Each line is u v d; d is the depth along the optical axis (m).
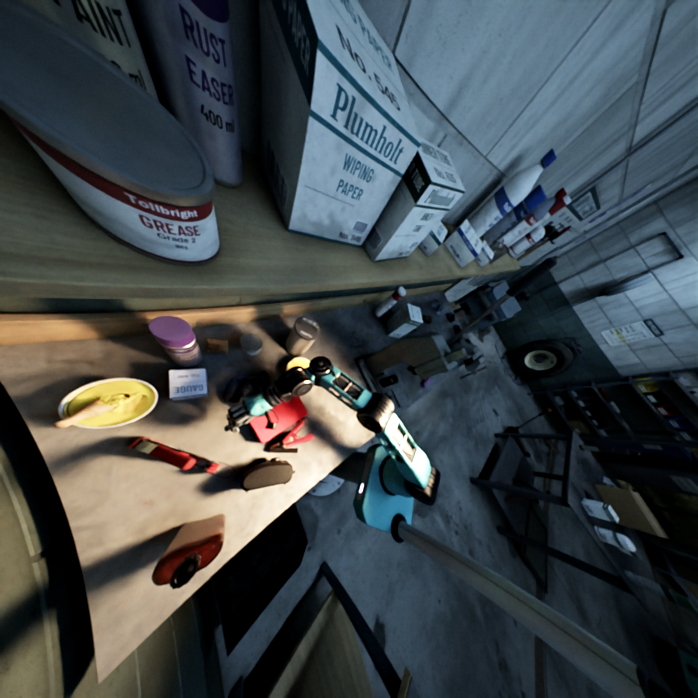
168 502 0.525
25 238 0.189
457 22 0.361
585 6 0.460
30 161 0.208
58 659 0.449
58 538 0.494
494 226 0.979
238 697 1.071
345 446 0.813
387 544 1.695
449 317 1.671
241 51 0.282
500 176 0.739
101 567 0.469
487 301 2.649
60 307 0.476
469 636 1.866
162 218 0.190
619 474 5.160
